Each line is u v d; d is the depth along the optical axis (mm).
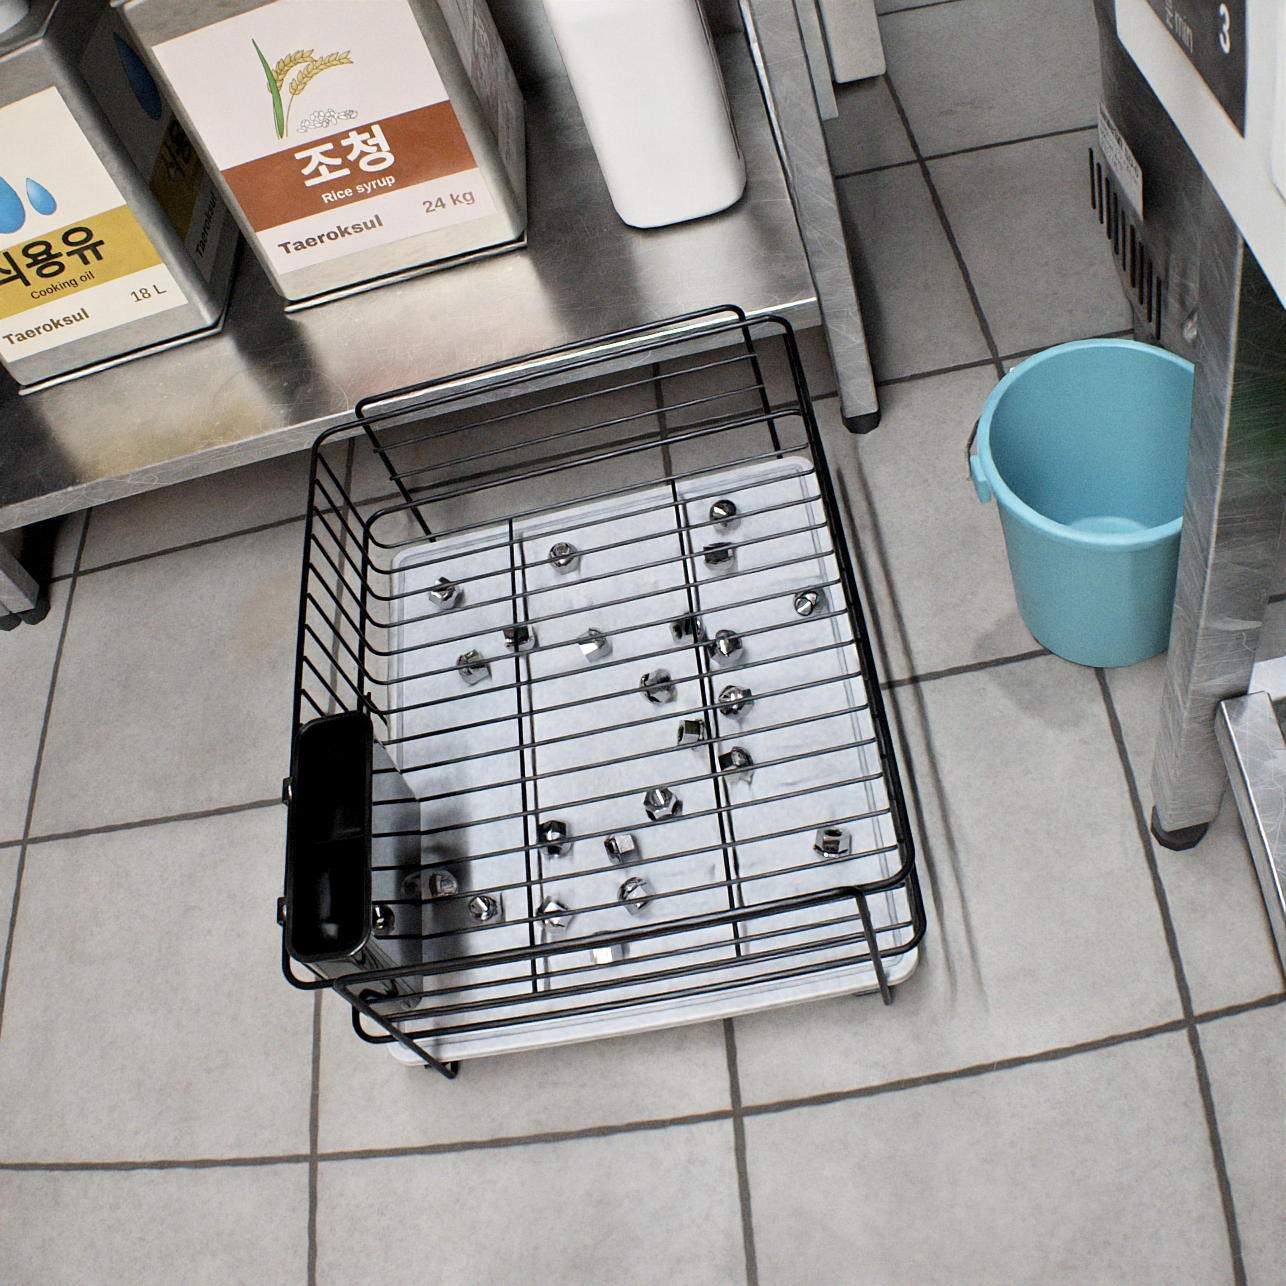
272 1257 867
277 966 1009
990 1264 743
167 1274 876
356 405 1044
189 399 1181
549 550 1097
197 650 1224
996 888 891
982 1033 834
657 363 1274
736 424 1080
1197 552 627
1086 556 844
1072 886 875
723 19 1326
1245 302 484
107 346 1226
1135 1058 792
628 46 992
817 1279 769
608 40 987
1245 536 598
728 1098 858
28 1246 912
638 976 853
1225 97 307
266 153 1075
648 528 1105
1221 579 623
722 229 1115
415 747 1043
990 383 1150
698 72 1020
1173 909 842
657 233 1135
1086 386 937
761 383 1052
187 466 1147
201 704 1184
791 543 1057
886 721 776
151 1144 943
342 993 769
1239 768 685
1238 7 277
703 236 1116
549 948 735
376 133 1068
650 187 1099
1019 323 1181
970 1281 740
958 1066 826
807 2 1311
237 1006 996
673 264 1105
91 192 1088
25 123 1026
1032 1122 789
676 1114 861
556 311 1110
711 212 1122
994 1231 755
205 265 1200
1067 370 926
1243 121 299
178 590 1276
